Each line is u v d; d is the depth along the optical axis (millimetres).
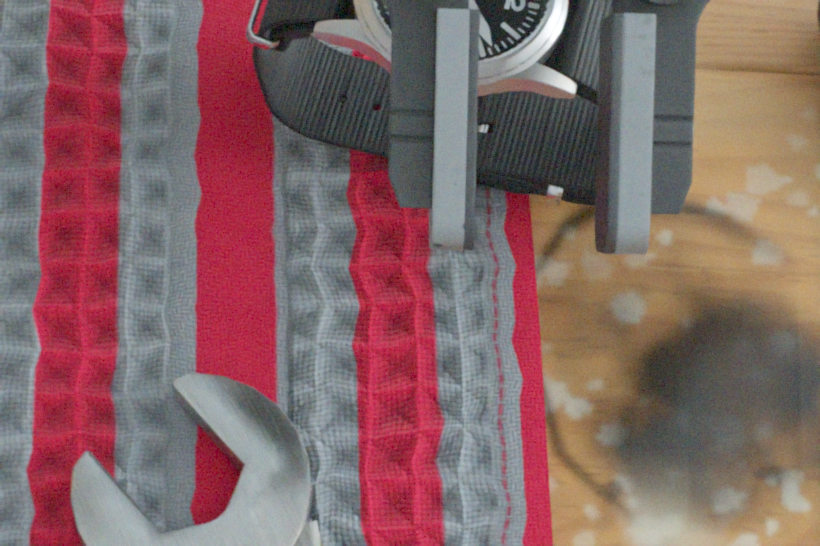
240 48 475
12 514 433
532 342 449
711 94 476
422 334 450
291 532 424
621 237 370
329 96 466
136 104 469
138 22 477
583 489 441
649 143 369
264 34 430
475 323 451
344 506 435
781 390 449
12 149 464
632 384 449
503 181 458
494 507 435
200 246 457
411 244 458
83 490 426
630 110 369
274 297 452
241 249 457
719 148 471
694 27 372
